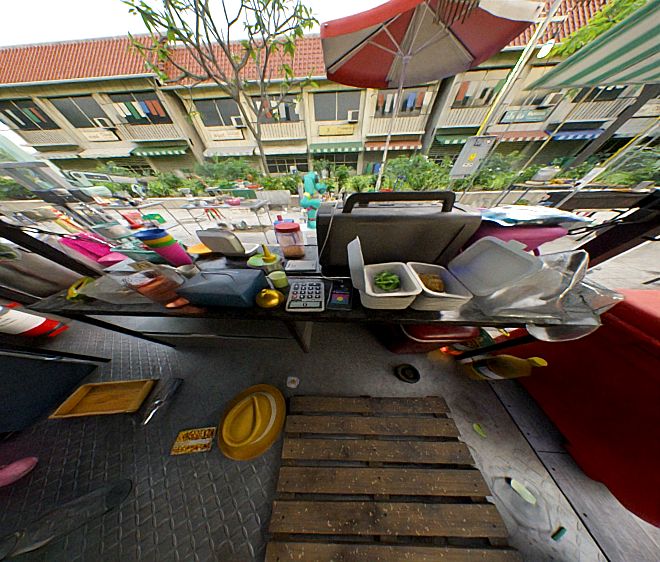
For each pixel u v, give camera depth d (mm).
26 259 940
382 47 1672
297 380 685
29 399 631
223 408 659
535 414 618
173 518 455
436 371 753
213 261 685
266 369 781
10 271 925
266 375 758
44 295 1088
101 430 613
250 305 444
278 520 433
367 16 1191
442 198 390
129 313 472
